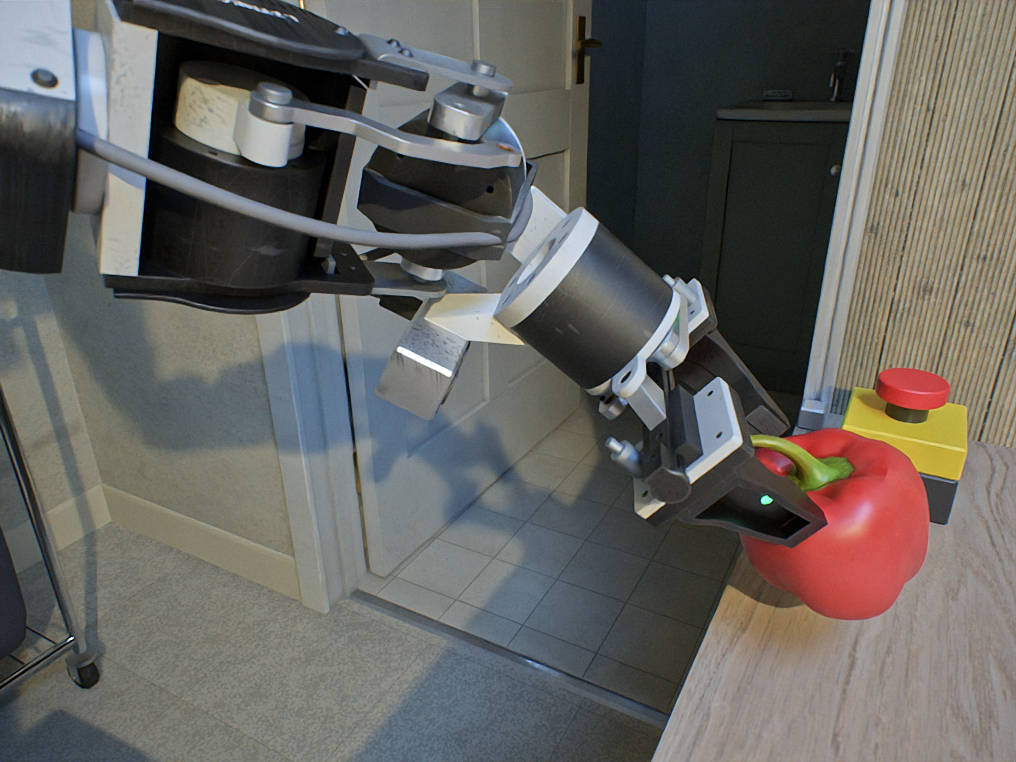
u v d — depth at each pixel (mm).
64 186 190
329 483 1380
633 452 272
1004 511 468
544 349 294
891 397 457
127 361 1476
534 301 277
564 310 277
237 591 1507
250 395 1323
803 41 2329
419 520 1597
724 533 1662
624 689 1260
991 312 516
